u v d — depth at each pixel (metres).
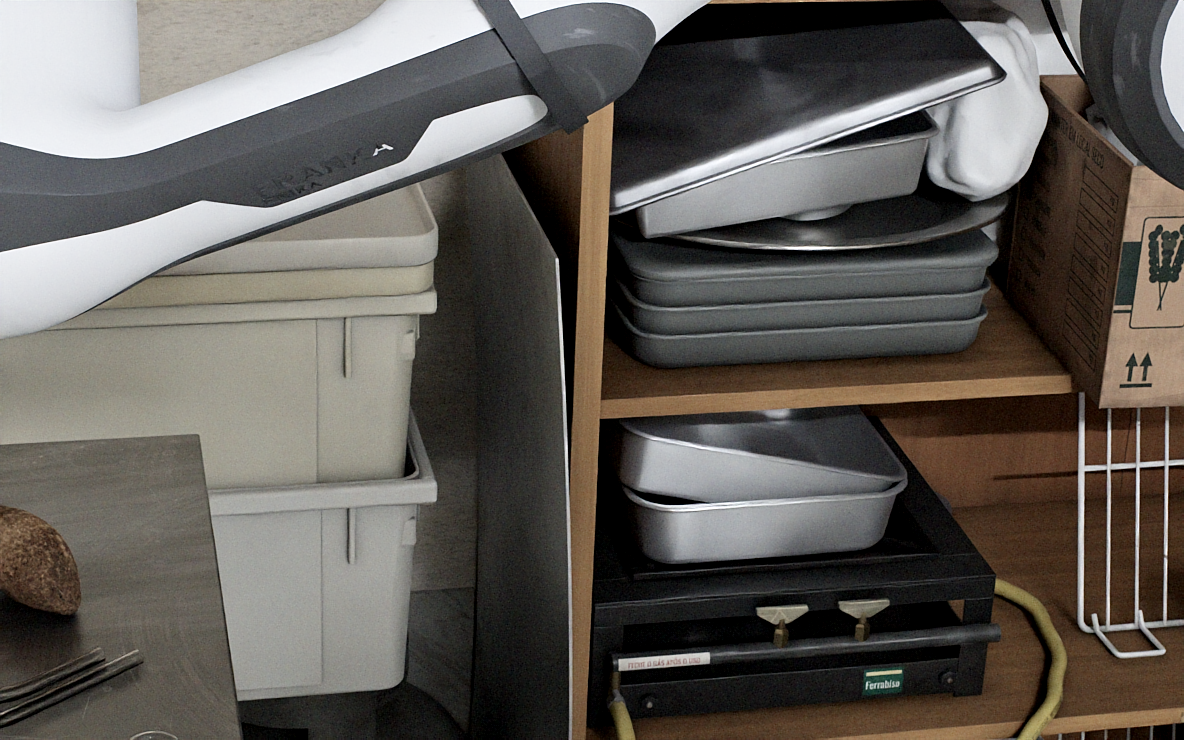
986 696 2.391
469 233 2.516
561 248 2.106
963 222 2.197
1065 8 0.692
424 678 2.723
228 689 1.503
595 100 0.698
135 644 1.548
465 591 2.687
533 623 2.318
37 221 0.681
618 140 2.122
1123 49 0.622
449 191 2.492
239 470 2.184
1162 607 2.575
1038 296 2.273
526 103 0.685
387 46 0.670
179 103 0.682
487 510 2.560
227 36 2.372
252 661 2.271
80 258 0.695
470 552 2.676
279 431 2.174
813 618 2.493
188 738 1.449
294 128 0.672
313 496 2.191
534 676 2.334
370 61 0.671
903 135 2.107
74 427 2.129
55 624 1.567
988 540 2.702
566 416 2.123
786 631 2.285
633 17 0.676
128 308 2.077
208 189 0.683
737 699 2.329
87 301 0.720
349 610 2.272
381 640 2.296
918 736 2.330
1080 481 2.487
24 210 0.678
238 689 2.282
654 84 2.197
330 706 2.333
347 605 2.269
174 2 2.346
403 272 2.108
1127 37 0.620
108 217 0.685
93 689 1.496
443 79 0.666
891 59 2.113
